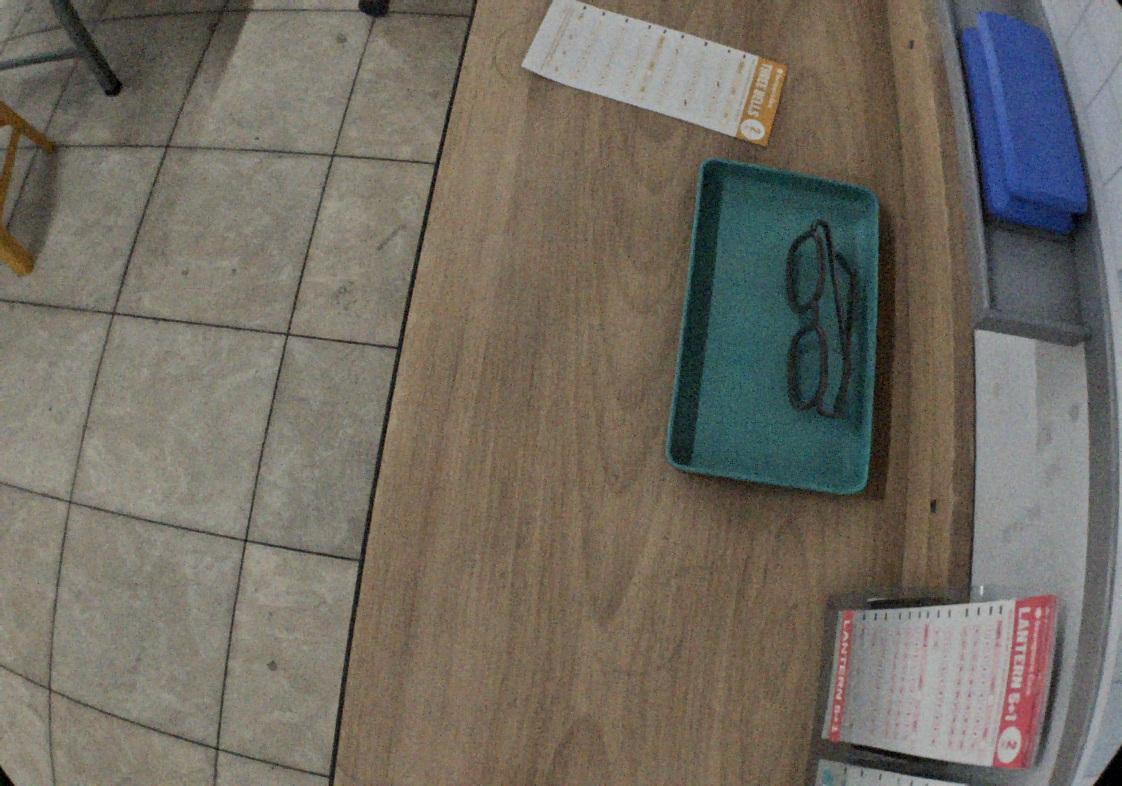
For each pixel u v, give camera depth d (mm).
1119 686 244
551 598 511
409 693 493
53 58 1613
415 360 554
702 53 626
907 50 593
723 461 533
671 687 495
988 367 465
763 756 482
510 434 540
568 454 537
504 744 485
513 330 560
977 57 353
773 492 530
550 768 481
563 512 526
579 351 556
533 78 619
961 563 447
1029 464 399
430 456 536
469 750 484
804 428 539
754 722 488
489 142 602
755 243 576
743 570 516
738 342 556
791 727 487
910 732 402
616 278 571
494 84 617
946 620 399
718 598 511
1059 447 369
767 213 583
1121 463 287
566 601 511
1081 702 269
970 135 347
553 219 584
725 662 499
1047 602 324
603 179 593
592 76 618
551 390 549
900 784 401
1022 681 324
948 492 463
